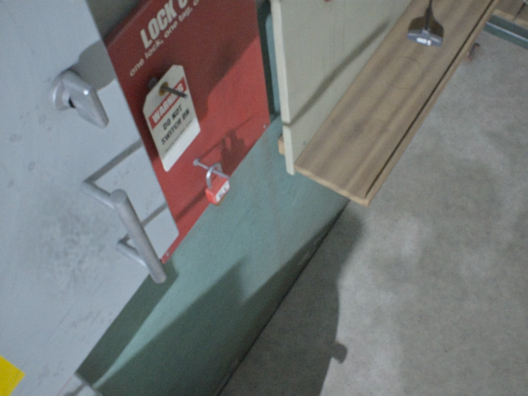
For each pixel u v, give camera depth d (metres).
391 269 1.957
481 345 1.839
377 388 1.808
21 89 0.414
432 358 1.833
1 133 0.417
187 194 1.085
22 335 0.539
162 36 0.828
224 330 1.625
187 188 1.076
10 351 0.534
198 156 1.057
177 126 0.921
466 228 1.997
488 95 2.201
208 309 1.463
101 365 1.143
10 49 0.391
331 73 1.312
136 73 0.818
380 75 1.446
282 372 1.845
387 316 1.895
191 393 1.633
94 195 0.510
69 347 0.614
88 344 0.643
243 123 1.141
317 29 1.156
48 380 0.608
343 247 1.998
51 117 0.450
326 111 1.389
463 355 1.830
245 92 1.094
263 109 1.184
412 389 1.800
